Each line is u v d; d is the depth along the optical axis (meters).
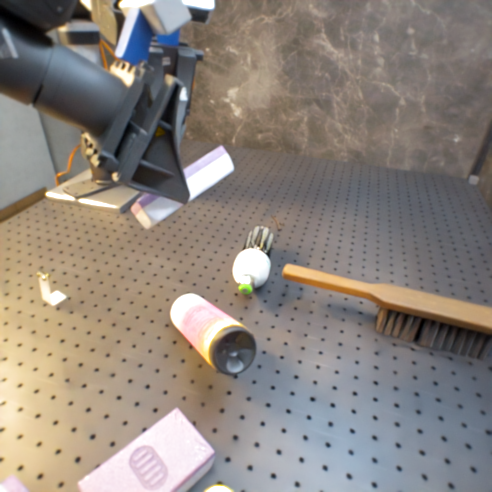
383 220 0.821
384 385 0.466
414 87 0.956
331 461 0.388
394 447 0.402
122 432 0.408
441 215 0.848
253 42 1.020
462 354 0.507
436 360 0.501
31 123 1.719
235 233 0.760
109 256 0.682
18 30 0.258
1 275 0.629
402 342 0.526
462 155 1.007
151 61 0.404
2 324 0.537
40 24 0.260
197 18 0.400
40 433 0.406
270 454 0.392
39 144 1.787
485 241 0.759
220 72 1.093
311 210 0.851
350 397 0.451
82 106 0.293
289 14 0.957
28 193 1.786
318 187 0.957
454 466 0.387
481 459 0.394
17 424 0.414
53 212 0.814
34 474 0.371
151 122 0.304
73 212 0.816
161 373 0.474
